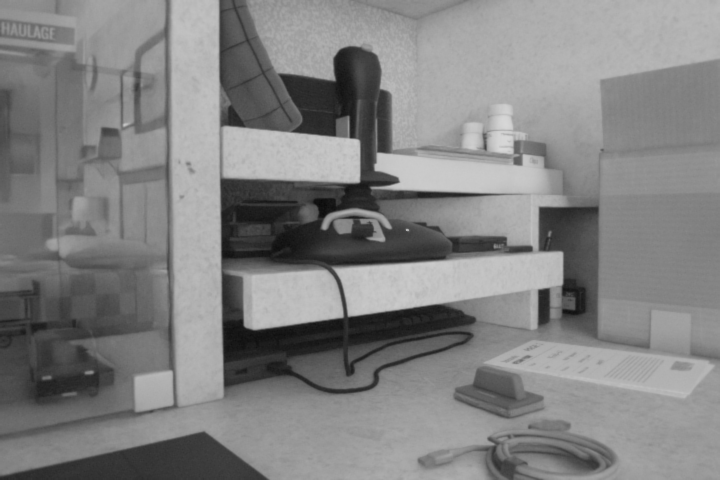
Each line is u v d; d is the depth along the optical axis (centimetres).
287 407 50.7
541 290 88.4
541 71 106.3
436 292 63.2
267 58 58.4
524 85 109.3
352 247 58.5
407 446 41.9
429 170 81.3
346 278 55.3
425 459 38.0
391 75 126.5
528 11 108.0
